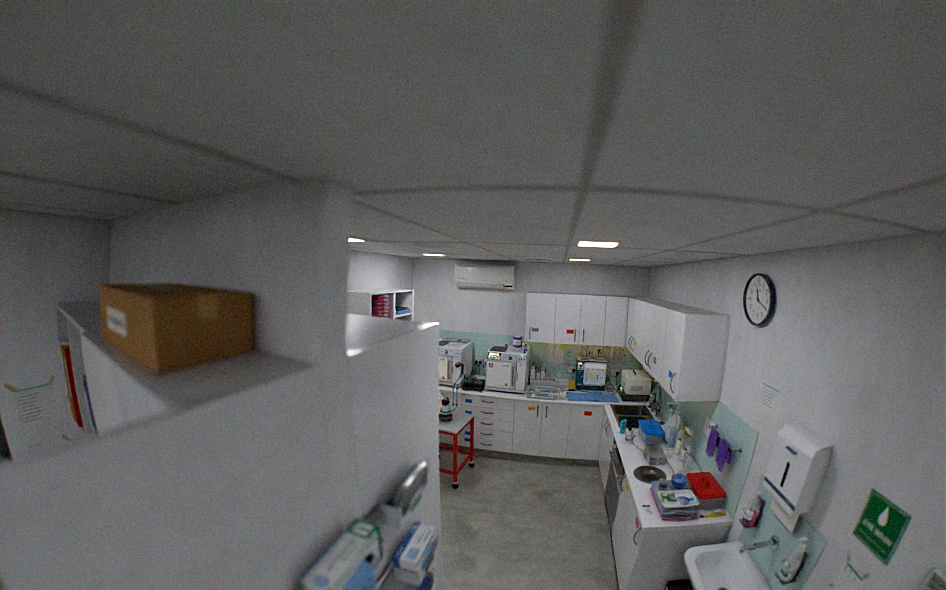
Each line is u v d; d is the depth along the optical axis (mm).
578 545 2190
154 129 273
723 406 1786
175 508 238
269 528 398
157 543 190
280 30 179
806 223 686
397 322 1219
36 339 478
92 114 177
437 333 1272
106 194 494
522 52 233
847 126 220
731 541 1275
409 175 601
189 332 447
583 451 3451
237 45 181
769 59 178
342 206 655
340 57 229
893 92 136
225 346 535
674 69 227
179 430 279
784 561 800
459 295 4416
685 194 599
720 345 1864
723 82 228
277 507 430
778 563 831
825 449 795
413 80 277
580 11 179
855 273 807
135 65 148
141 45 130
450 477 3200
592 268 4099
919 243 496
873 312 702
